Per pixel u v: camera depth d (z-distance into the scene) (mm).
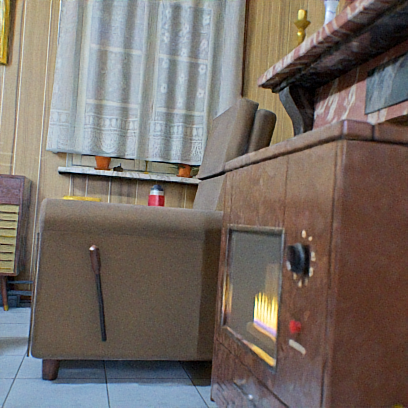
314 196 920
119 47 3316
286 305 1007
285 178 1061
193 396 1753
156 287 1860
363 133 834
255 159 1244
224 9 3504
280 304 1037
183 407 1644
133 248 1844
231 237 1444
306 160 966
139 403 1654
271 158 1153
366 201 840
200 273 1894
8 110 3399
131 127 3381
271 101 3090
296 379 937
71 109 3521
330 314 830
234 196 1418
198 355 1890
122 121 3369
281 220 1065
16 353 2133
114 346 1826
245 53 3707
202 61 3718
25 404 1587
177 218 1879
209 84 3429
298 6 2785
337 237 830
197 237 1891
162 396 1732
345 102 1509
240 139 2086
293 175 1021
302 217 964
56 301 1787
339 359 826
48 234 1785
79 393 1710
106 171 3357
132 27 3385
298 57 1478
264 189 1182
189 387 1843
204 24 3459
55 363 1823
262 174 1204
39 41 3447
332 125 859
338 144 846
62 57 3265
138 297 1846
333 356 824
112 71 3347
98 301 1789
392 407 844
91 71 3299
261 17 3408
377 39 1247
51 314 1783
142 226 1844
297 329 936
